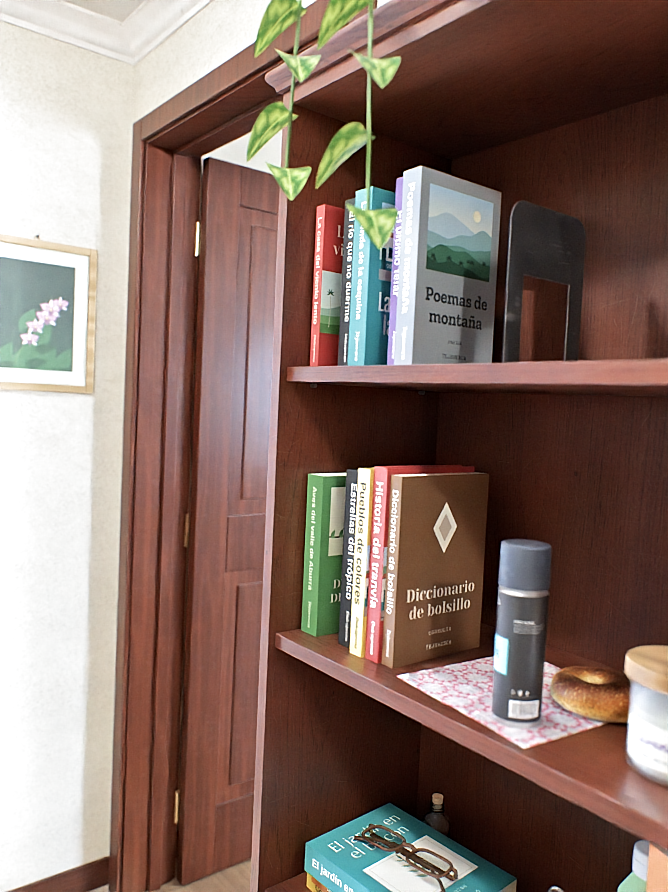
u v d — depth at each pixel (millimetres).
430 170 775
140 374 1949
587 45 714
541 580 671
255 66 1472
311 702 970
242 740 2180
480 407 1018
